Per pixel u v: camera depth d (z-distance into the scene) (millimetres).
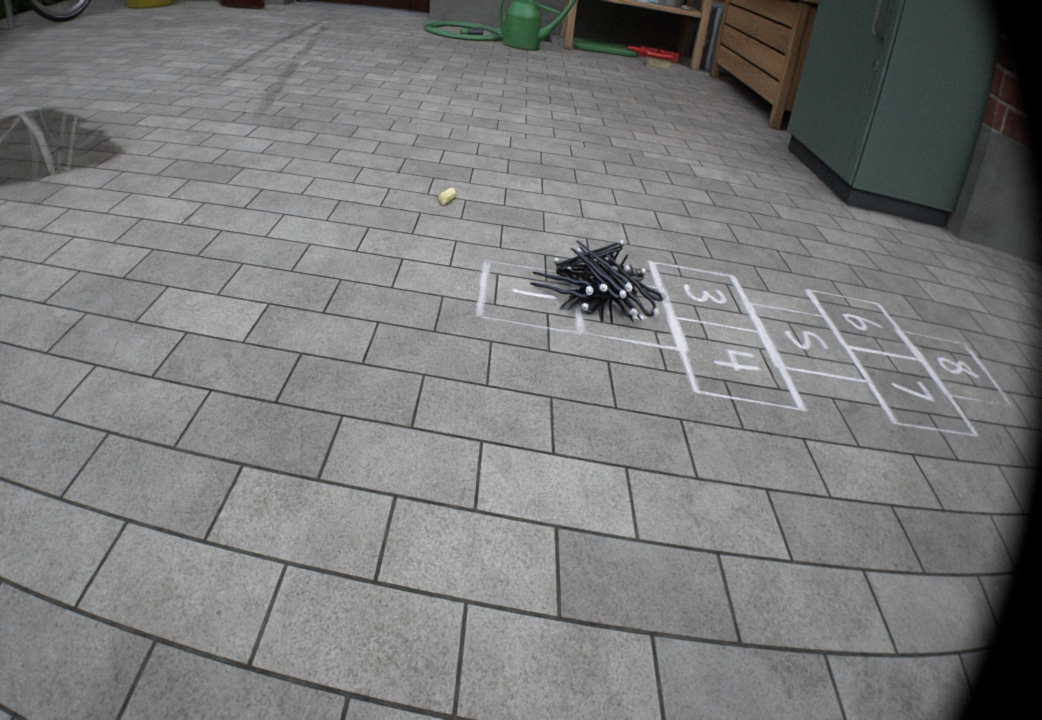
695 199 1460
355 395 759
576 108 2087
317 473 650
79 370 743
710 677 496
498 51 2870
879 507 668
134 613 494
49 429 653
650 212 1358
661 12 3355
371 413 735
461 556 582
